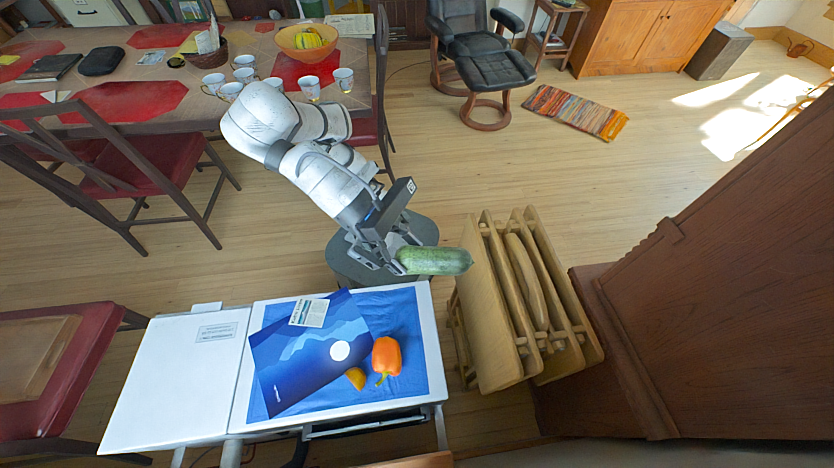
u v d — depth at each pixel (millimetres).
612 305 735
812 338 379
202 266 1597
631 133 2340
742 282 449
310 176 418
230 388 673
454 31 2433
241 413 645
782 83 2833
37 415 808
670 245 561
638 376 662
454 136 2287
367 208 450
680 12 2445
